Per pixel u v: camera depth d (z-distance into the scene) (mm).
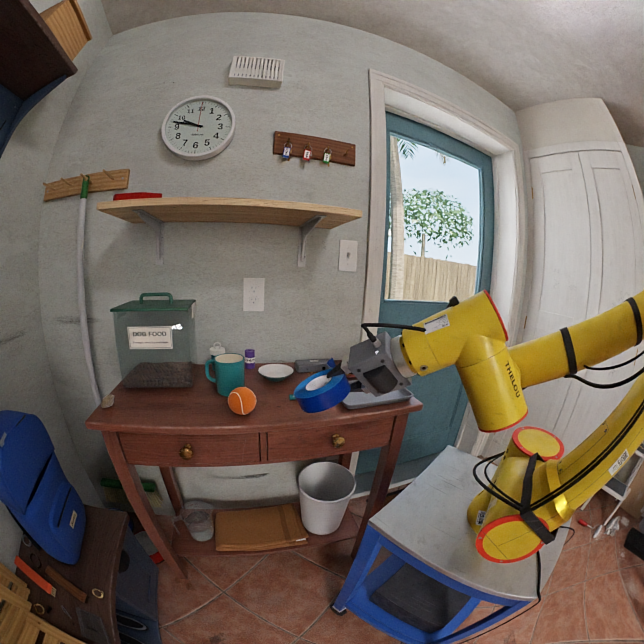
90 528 420
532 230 1113
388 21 585
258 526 822
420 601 390
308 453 602
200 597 549
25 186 442
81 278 638
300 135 760
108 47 422
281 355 923
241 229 800
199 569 693
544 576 121
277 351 916
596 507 489
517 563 210
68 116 505
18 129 251
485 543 213
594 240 719
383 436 652
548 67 341
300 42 667
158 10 352
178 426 480
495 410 269
